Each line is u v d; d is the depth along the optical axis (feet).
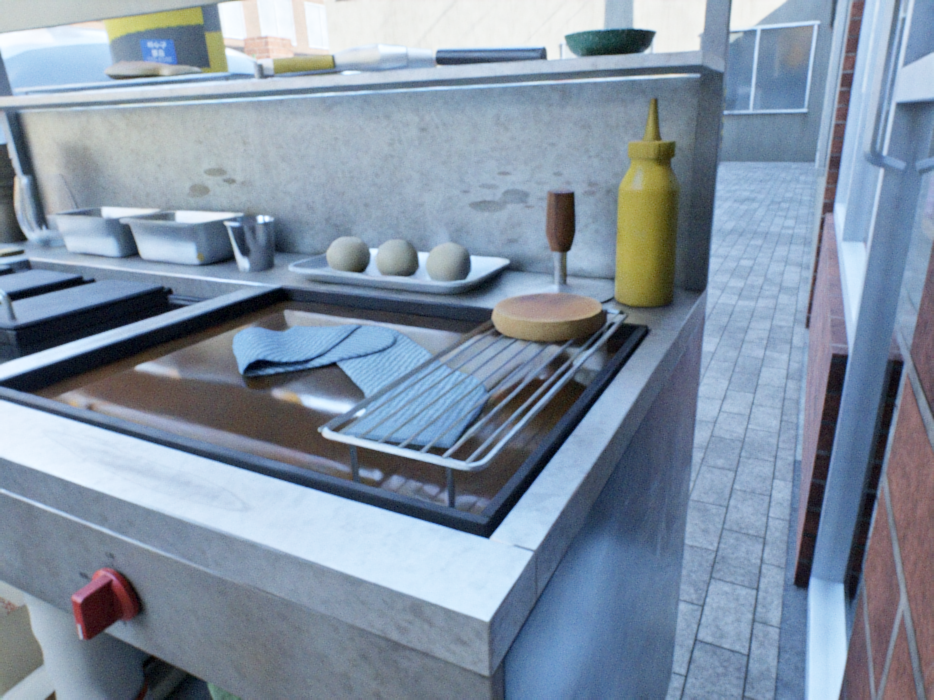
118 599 1.232
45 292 2.543
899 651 0.832
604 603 1.475
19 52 8.068
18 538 1.412
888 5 3.071
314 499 1.132
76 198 3.940
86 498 1.217
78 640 1.952
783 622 4.291
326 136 2.975
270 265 2.935
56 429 1.423
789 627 4.247
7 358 2.075
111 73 2.904
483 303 2.297
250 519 1.079
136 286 2.448
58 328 2.116
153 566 1.187
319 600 0.991
